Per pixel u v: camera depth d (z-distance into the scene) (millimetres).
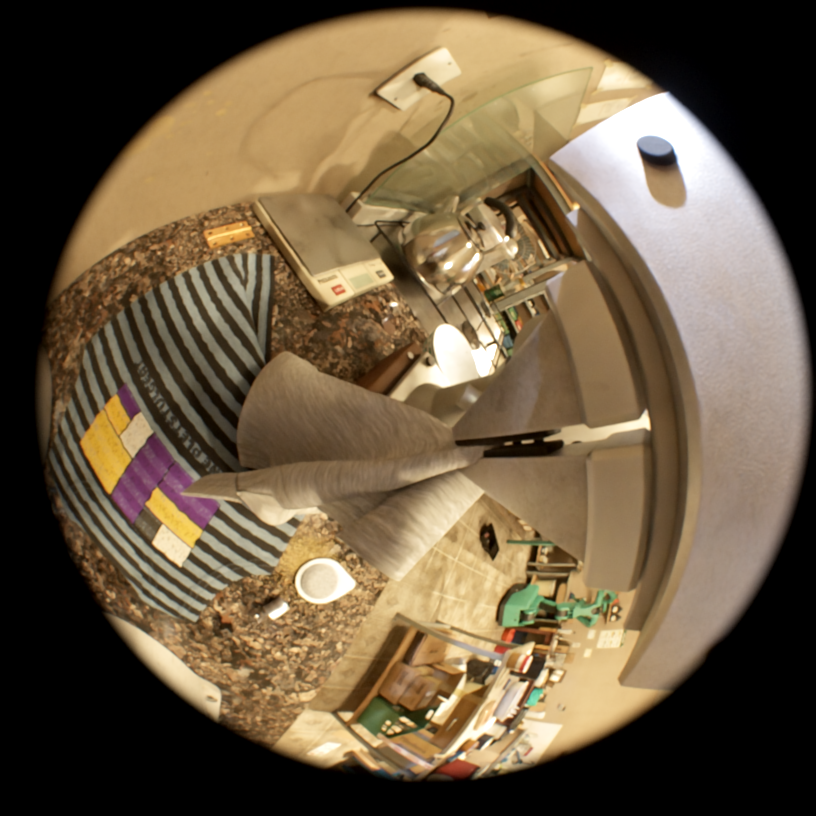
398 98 103
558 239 996
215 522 105
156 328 90
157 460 80
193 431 113
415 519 58
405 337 352
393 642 828
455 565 1470
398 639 862
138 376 75
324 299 228
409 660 641
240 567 104
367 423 90
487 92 108
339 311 264
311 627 119
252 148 86
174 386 105
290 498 81
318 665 92
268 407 124
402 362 226
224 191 116
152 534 53
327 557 170
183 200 73
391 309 343
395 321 343
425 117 166
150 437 79
